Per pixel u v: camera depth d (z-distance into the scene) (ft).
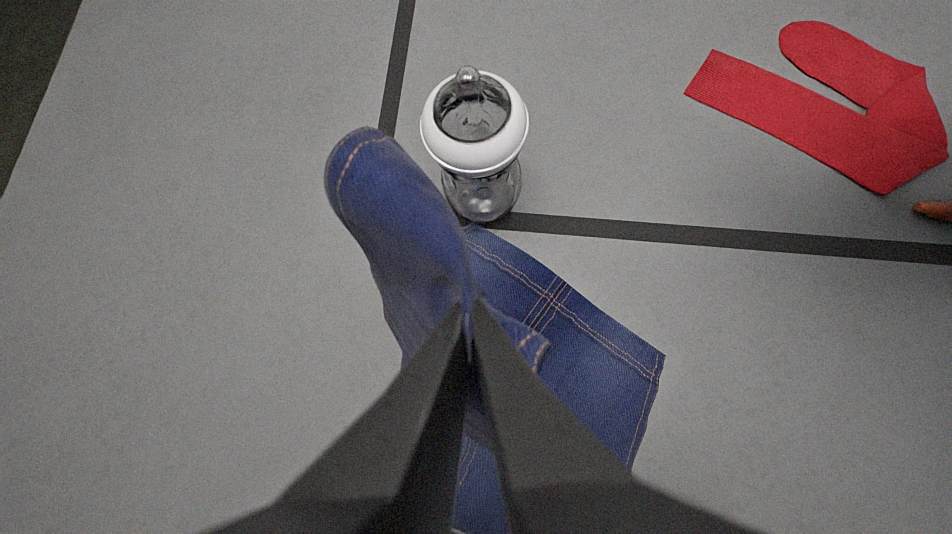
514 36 1.338
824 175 1.159
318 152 1.276
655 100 1.250
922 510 0.950
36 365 1.161
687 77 1.262
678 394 1.041
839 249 1.105
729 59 1.259
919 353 1.032
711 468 0.995
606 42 1.311
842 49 1.241
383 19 1.387
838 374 1.030
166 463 1.075
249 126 1.314
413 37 1.361
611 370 1.056
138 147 1.319
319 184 1.248
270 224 1.225
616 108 1.251
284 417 1.085
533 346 0.363
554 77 1.291
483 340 0.281
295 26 1.401
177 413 1.105
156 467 1.074
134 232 1.246
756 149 1.191
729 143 1.200
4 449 1.109
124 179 1.293
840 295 1.077
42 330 1.186
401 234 0.382
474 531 0.904
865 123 1.175
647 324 1.088
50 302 1.206
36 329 1.188
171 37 1.421
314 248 1.198
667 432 1.021
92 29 1.449
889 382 1.019
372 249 0.481
